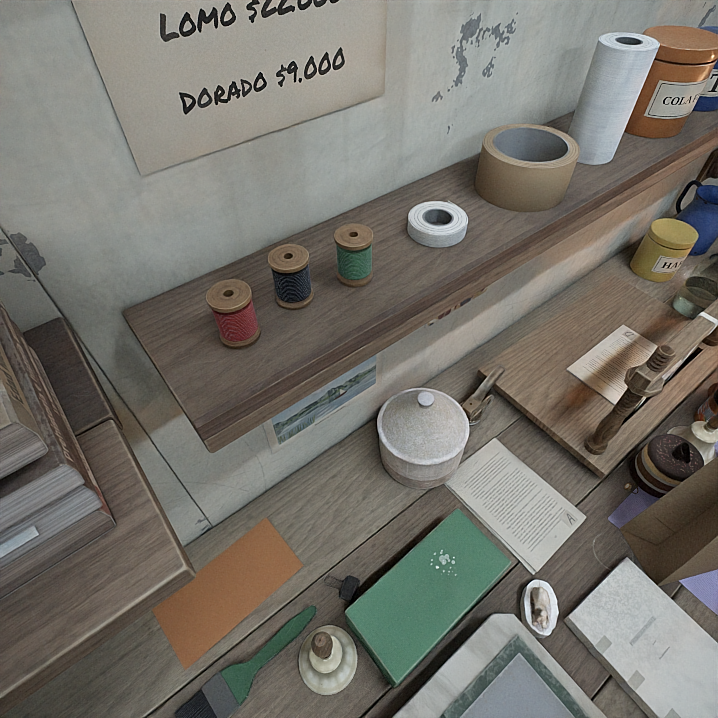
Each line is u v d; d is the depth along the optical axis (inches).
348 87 16.97
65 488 9.05
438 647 26.05
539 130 20.97
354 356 15.52
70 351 14.40
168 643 26.32
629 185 21.21
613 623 25.85
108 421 12.76
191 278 17.90
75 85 12.08
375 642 23.99
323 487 32.18
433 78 19.28
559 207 20.58
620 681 24.65
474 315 36.00
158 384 20.15
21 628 9.57
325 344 15.56
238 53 13.97
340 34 15.57
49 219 13.61
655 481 30.44
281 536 30.07
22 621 9.65
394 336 16.37
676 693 23.81
